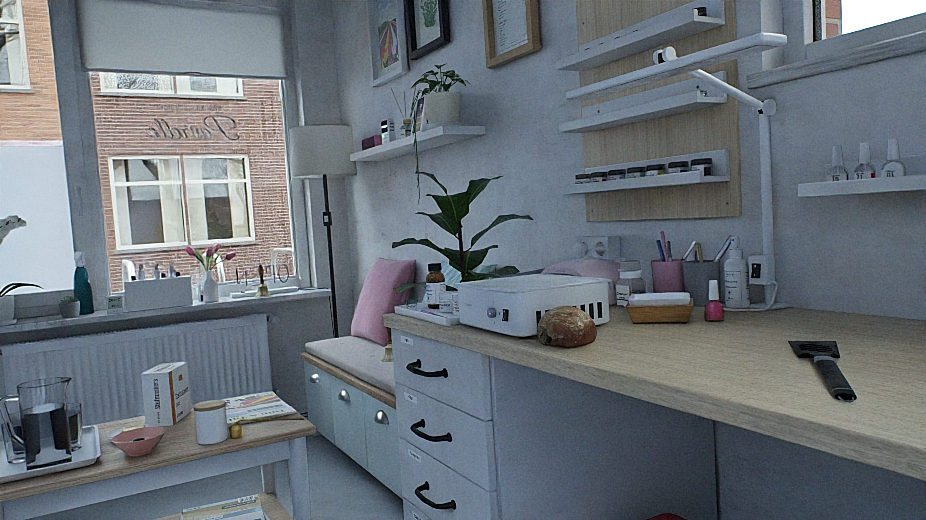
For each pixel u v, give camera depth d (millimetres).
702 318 1341
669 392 866
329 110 3658
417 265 3001
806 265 1391
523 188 2241
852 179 1282
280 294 3446
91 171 3212
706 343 1105
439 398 1488
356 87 3444
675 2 1610
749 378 876
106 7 3201
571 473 1415
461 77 2528
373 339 2987
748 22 1459
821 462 1401
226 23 3473
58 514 2493
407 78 2925
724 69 1508
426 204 2872
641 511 1515
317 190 3639
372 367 2532
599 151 1886
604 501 1461
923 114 1179
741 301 1434
